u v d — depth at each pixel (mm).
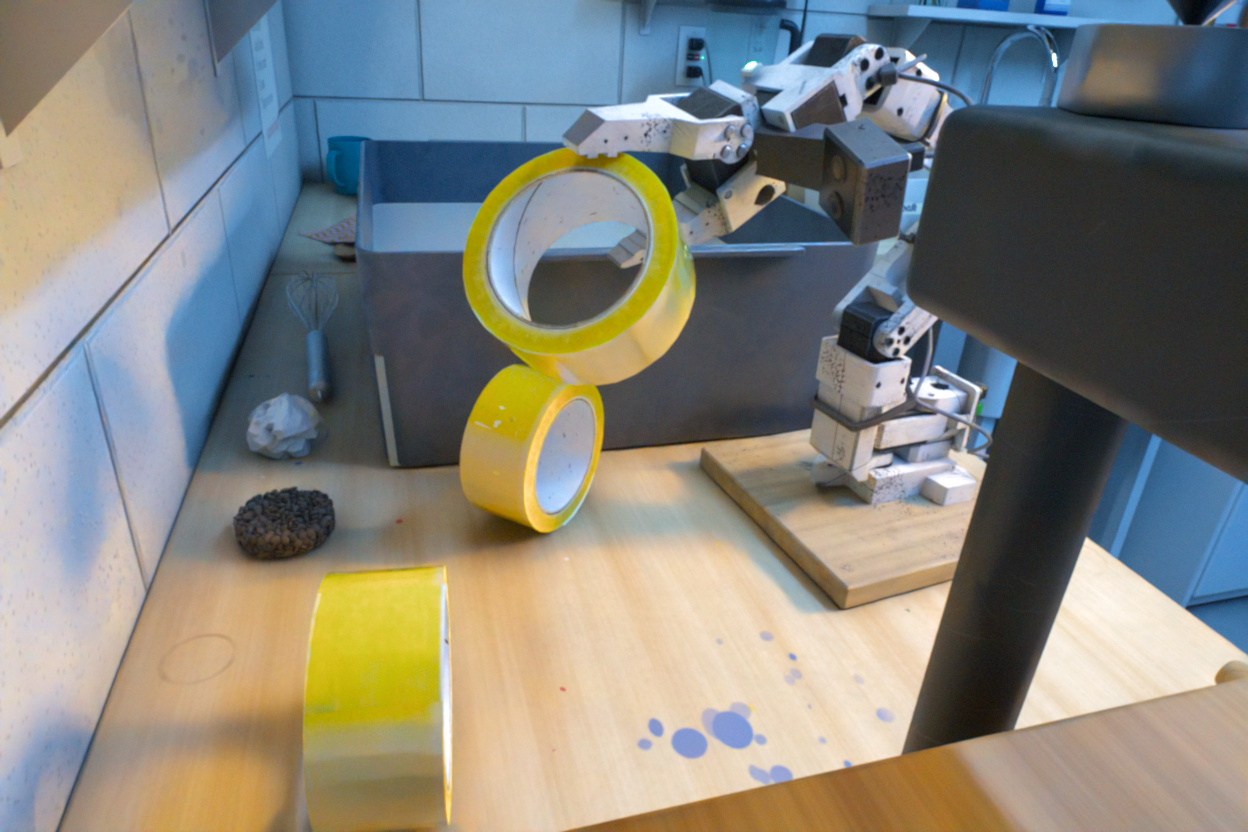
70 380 374
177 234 585
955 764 177
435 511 546
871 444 521
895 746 385
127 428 447
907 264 518
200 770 352
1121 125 133
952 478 560
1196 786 175
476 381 572
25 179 342
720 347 616
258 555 484
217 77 779
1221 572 1783
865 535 516
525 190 374
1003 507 187
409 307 532
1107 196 129
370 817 288
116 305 444
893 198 350
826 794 168
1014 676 202
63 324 371
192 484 560
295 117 1496
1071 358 138
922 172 1496
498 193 377
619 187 366
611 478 599
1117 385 129
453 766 361
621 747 376
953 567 501
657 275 344
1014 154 147
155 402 502
